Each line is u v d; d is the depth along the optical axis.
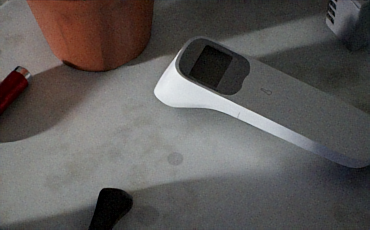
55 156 0.492
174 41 0.546
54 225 0.462
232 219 0.459
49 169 0.486
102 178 0.480
